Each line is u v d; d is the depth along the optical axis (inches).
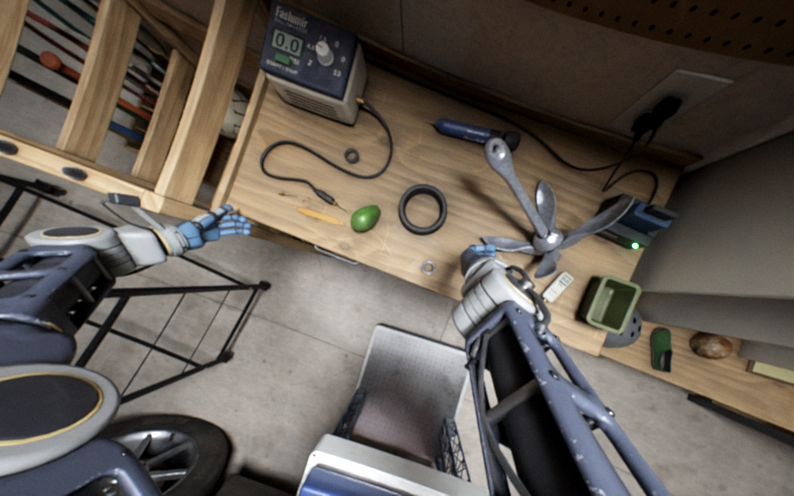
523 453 5.20
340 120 24.87
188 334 61.74
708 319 33.34
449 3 19.34
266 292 61.52
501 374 6.85
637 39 17.65
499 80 23.26
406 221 24.34
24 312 11.65
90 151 35.38
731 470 59.81
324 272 61.34
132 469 10.34
